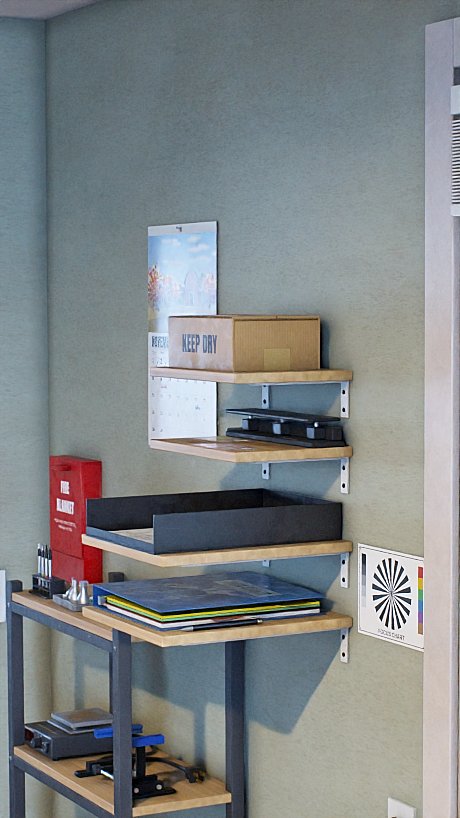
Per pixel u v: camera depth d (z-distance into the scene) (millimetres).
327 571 2926
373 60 2756
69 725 3417
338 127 2852
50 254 3910
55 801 3989
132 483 3576
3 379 3897
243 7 3112
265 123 3058
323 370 2832
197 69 3272
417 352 2677
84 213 3741
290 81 2979
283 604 2859
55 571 3833
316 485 2948
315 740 2978
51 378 3927
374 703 2814
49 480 3957
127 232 3559
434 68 2586
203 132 3259
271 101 3037
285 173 3004
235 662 3149
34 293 3920
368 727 2832
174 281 3372
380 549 2778
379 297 2763
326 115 2883
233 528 2779
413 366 2688
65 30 3799
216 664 3283
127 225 3558
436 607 2627
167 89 3382
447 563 2599
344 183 2842
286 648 3053
